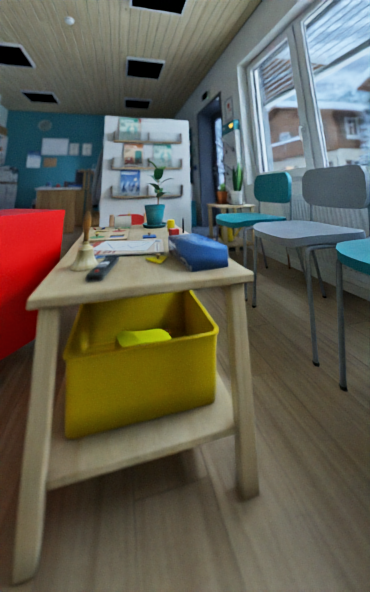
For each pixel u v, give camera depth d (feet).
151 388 1.942
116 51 11.576
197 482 1.805
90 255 2.250
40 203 12.488
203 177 14.473
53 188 12.742
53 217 3.636
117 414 1.855
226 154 10.488
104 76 14.086
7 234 3.012
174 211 8.454
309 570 1.381
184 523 1.585
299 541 1.495
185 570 1.390
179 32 10.264
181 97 17.544
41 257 3.390
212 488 1.768
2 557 1.453
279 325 3.835
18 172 18.679
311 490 1.745
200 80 14.852
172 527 1.568
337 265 2.857
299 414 2.329
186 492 1.747
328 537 1.510
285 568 1.390
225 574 1.373
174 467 1.906
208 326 2.338
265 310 4.312
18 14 9.043
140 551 1.466
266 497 1.710
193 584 1.340
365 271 2.430
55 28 9.861
